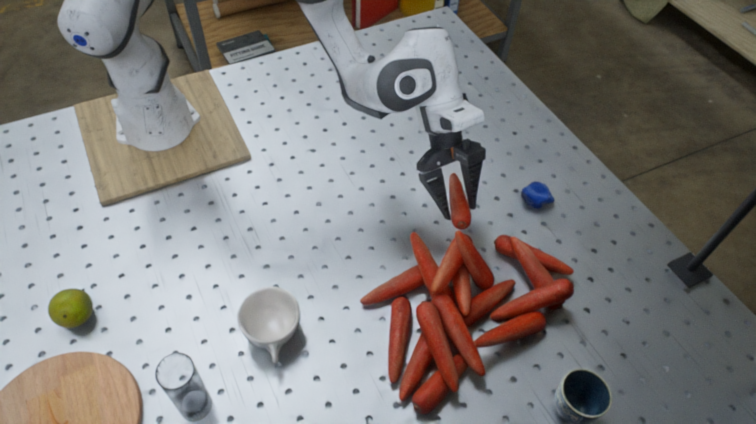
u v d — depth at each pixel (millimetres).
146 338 1023
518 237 1185
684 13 3329
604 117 2765
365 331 1044
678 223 2379
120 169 1246
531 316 1027
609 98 2852
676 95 2880
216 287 1104
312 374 991
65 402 932
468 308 1014
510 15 2763
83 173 1255
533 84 2901
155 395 961
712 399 988
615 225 1212
